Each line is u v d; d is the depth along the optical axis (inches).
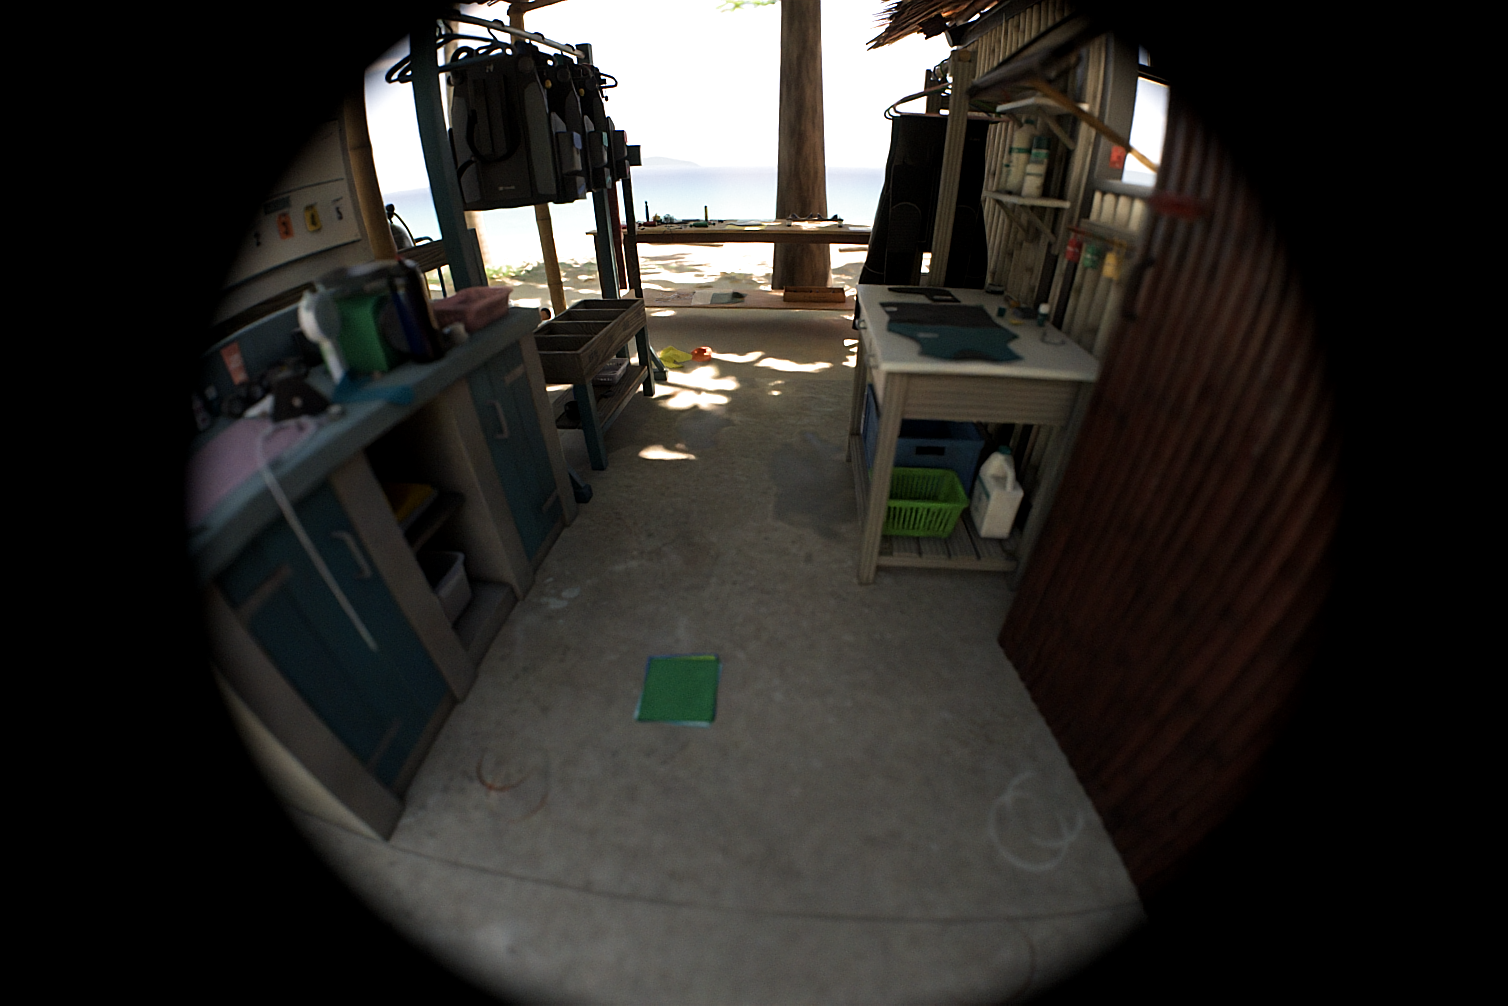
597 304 109.50
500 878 37.94
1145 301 34.03
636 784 45.59
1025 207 59.40
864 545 63.55
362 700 38.13
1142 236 33.41
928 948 34.17
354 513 37.46
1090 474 42.01
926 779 45.88
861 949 34.40
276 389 33.88
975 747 48.39
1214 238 27.47
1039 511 58.55
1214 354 29.08
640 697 53.15
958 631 60.86
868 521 61.32
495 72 62.30
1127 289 33.81
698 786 45.58
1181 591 33.30
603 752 48.17
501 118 65.65
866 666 56.81
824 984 32.39
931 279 77.50
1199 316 29.77
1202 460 30.82
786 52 154.56
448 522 57.97
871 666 56.81
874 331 57.68
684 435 103.22
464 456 52.27
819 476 90.14
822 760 47.73
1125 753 38.48
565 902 36.83
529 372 63.75
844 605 64.53
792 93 160.68
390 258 64.78
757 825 42.65
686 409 113.62
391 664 41.84
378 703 39.94
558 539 75.53
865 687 54.54
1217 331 28.62
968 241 81.26
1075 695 45.10
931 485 72.51
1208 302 29.03
